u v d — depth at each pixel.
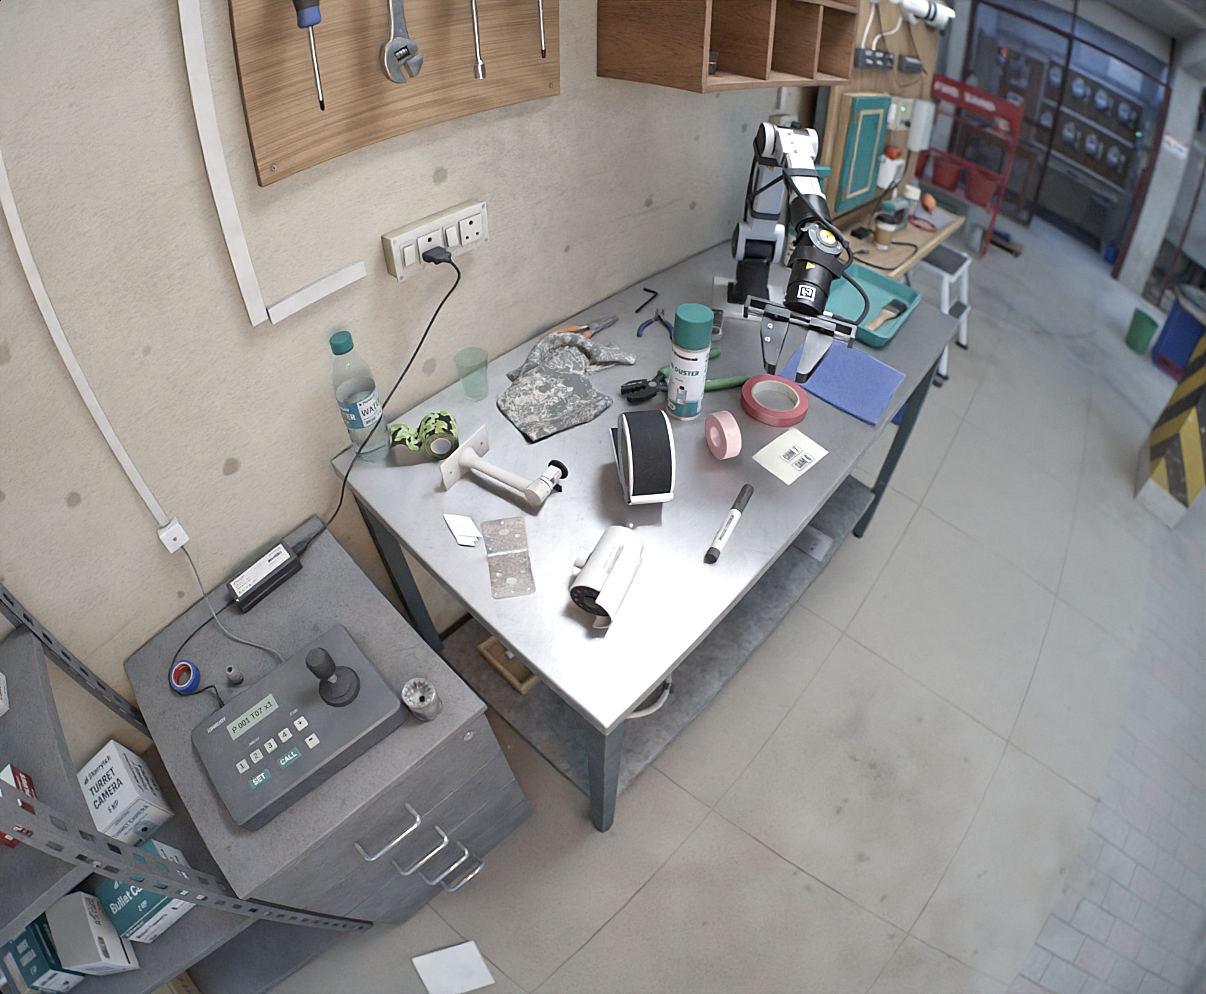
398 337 0.905
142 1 0.303
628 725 1.258
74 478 0.559
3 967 0.346
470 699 0.741
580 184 1.000
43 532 0.540
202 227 0.556
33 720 0.441
